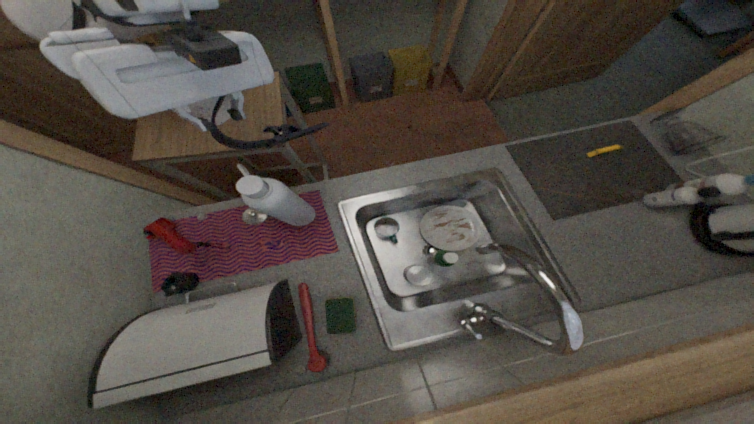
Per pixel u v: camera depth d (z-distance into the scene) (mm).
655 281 635
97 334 510
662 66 2019
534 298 622
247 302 531
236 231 688
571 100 1916
